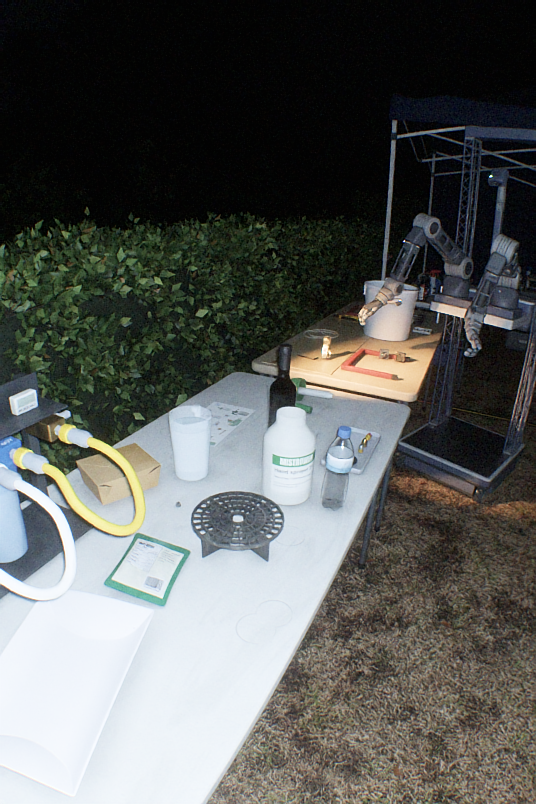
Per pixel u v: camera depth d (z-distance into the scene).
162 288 1.840
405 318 2.507
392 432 1.509
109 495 1.091
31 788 0.466
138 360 1.588
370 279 5.115
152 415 1.902
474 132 2.197
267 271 2.683
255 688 0.663
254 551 0.966
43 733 0.542
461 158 5.509
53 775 0.464
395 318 2.492
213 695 0.647
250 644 0.745
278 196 12.121
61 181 6.655
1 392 0.865
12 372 1.266
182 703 0.630
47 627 0.724
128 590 0.820
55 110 14.084
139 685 0.654
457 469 2.429
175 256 1.667
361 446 1.362
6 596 0.793
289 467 1.082
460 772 1.086
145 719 0.598
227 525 0.953
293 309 2.704
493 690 1.352
